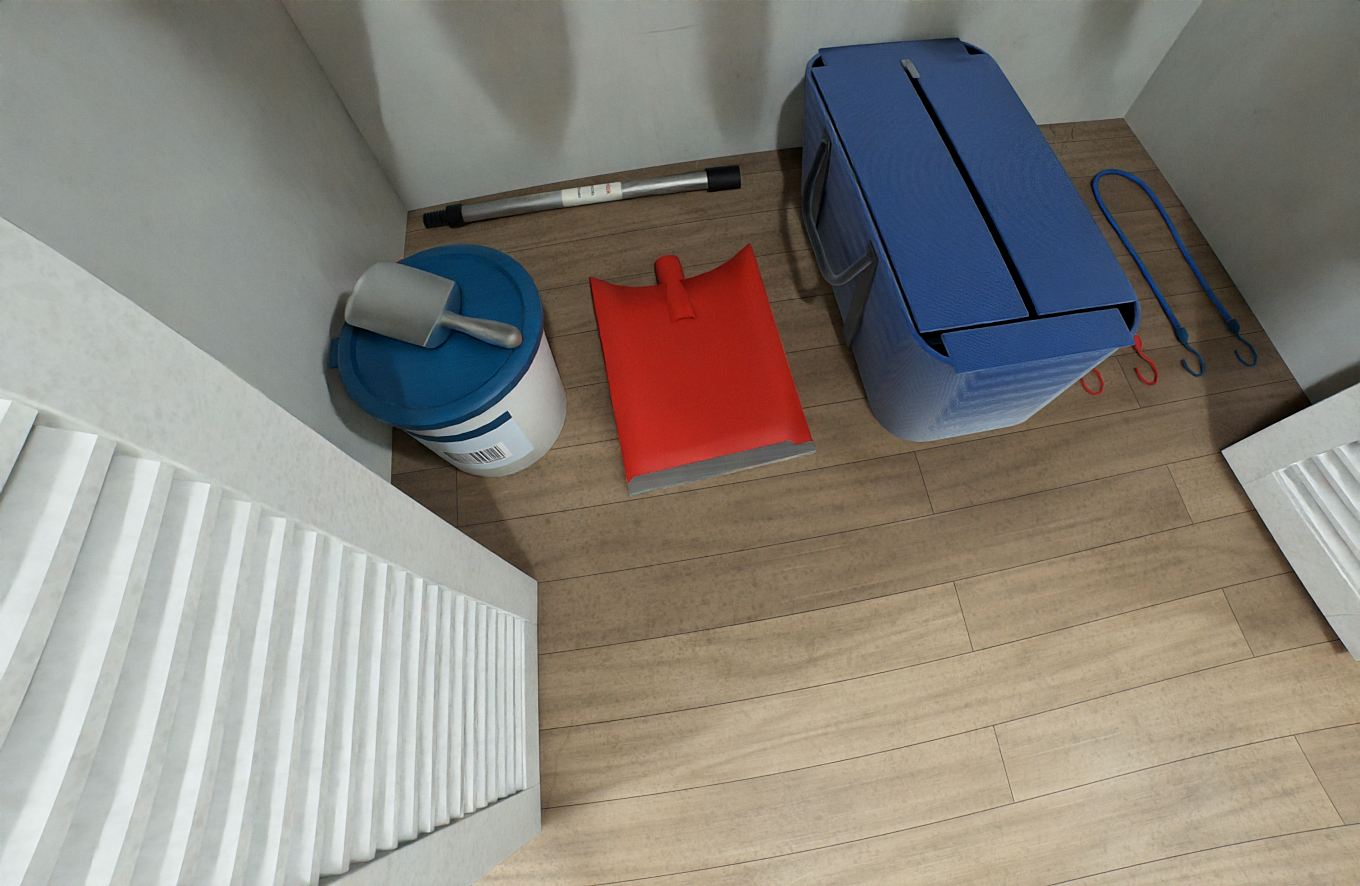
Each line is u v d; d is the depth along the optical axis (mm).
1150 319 841
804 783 622
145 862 194
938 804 606
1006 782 610
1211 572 689
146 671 198
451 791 427
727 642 688
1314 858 568
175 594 212
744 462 765
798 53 834
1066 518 727
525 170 950
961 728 636
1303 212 746
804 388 814
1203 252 888
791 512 747
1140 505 729
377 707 339
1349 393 570
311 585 294
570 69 803
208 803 212
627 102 869
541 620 704
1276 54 745
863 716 648
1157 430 769
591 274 903
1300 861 567
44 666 171
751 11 766
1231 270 864
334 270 710
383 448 776
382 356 616
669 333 830
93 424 181
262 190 576
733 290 832
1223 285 862
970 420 719
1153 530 715
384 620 362
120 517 195
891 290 619
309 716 285
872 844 593
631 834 607
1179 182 928
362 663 330
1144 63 915
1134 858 573
